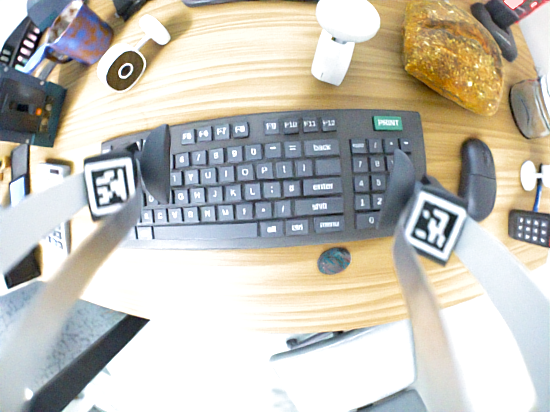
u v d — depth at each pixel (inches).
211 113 9.12
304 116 8.42
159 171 3.26
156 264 9.48
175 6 8.89
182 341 40.27
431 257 2.44
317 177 8.51
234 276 9.39
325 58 6.96
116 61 7.08
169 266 9.46
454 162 8.92
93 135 9.31
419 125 8.30
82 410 32.33
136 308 9.65
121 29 9.01
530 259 8.94
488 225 8.98
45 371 11.71
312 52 8.89
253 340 39.75
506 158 8.77
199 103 9.11
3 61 7.94
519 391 5.94
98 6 8.93
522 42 8.09
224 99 9.08
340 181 8.31
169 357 40.68
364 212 8.52
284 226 8.61
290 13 8.81
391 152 8.24
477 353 15.28
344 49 6.67
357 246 9.21
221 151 8.37
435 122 8.87
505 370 9.60
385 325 20.82
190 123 8.56
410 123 8.31
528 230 7.01
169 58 9.05
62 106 9.30
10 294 13.59
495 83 6.01
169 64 9.06
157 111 9.17
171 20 8.94
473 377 14.00
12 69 4.29
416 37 6.84
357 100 8.95
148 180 3.35
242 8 8.85
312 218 8.57
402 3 8.56
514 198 8.85
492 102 6.74
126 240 8.83
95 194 2.37
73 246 9.64
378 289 9.27
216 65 9.02
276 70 8.97
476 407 10.52
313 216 8.57
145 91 9.14
